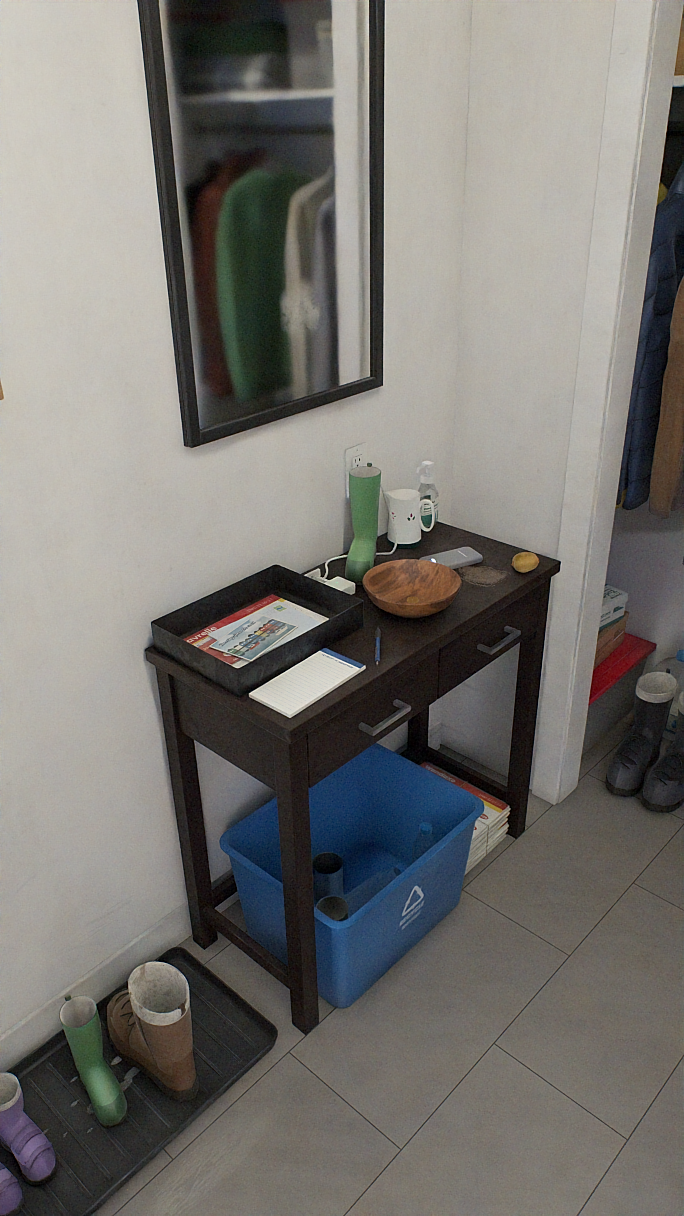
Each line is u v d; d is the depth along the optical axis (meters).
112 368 1.527
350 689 1.620
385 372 2.041
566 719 2.390
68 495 1.544
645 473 2.230
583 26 1.737
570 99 1.804
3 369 1.389
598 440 2.020
